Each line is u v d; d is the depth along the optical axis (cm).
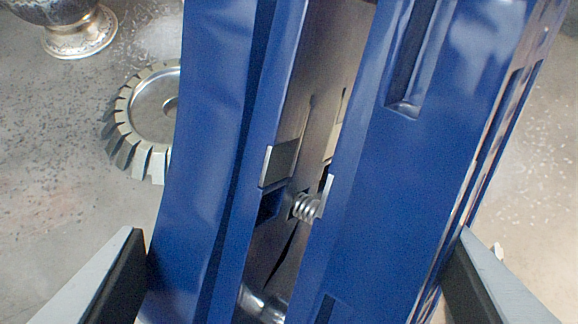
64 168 45.2
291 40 8.6
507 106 8.0
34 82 50.8
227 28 8.6
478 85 6.6
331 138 11.5
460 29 6.5
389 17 7.6
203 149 9.9
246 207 9.9
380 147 7.7
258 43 8.6
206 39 9.0
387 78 7.3
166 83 48.1
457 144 7.0
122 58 51.9
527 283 38.0
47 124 47.9
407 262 8.0
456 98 6.8
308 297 9.6
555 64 49.0
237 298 10.7
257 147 9.5
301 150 10.4
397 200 7.8
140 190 43.7
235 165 9.6
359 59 11.0
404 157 7.5
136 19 54.9
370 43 7.8
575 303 37.1
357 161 8.4
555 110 46.1
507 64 6.3
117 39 53.3
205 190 10.1
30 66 51.9
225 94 9.1
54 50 52.3
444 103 6.9
